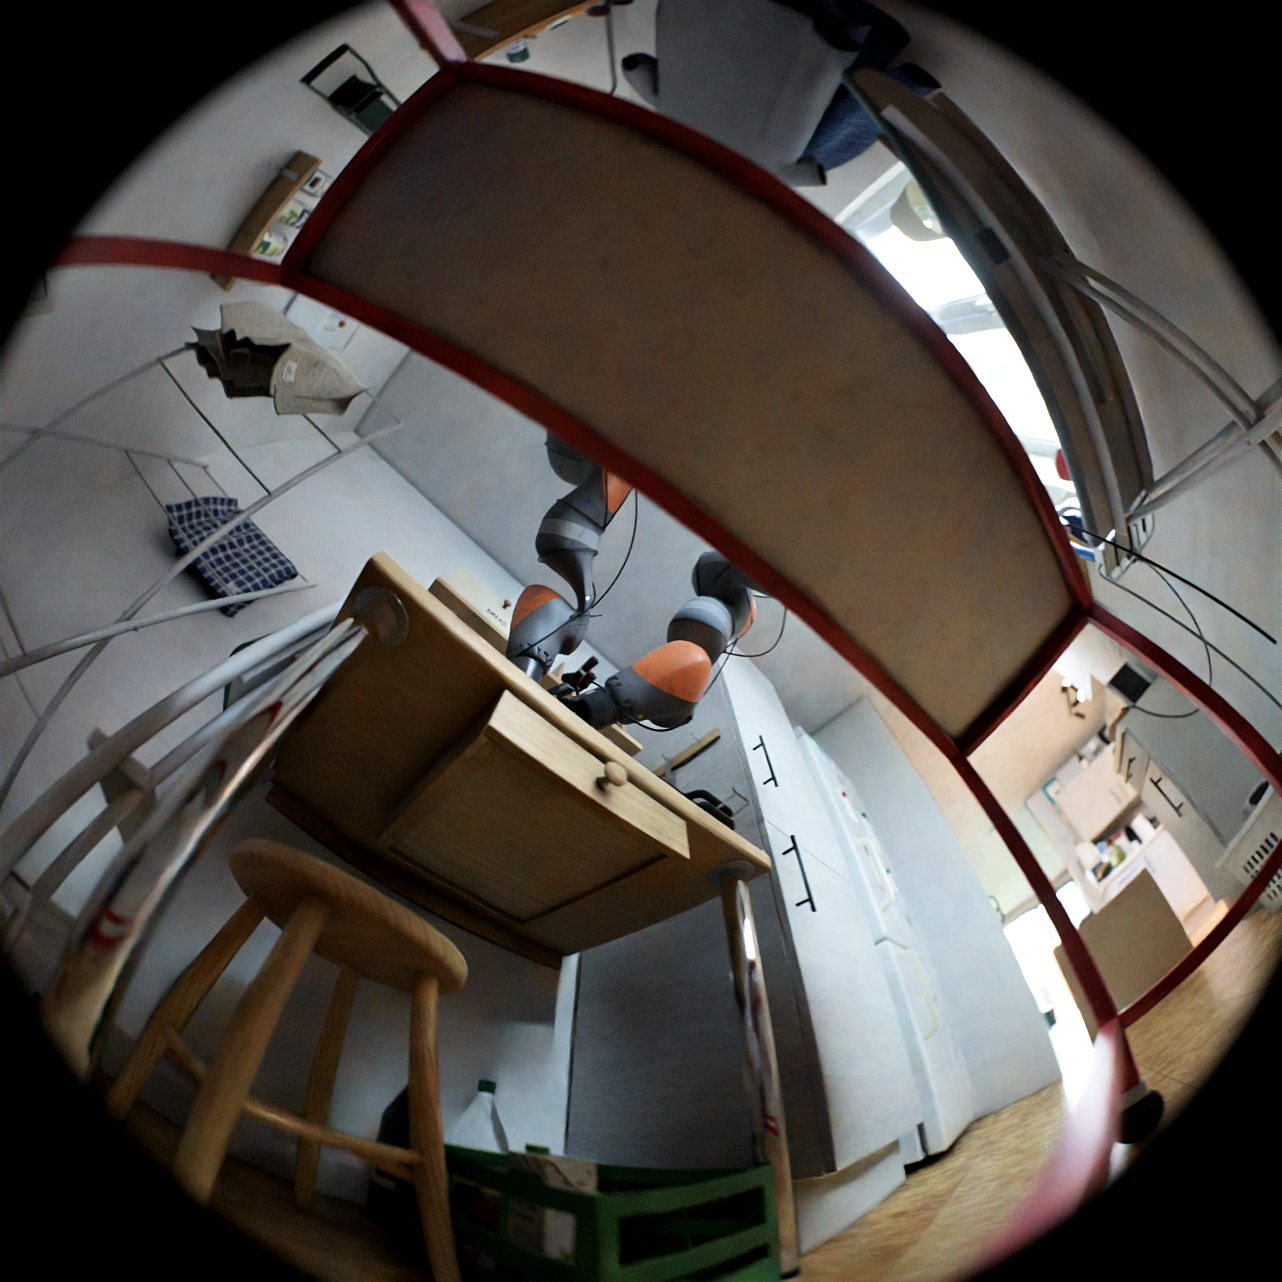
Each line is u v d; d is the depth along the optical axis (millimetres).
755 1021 445
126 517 520
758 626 2185
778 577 470
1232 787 347
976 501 439
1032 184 218
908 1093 458
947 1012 874
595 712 767
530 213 294
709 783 1082
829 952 667
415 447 1741
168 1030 116
